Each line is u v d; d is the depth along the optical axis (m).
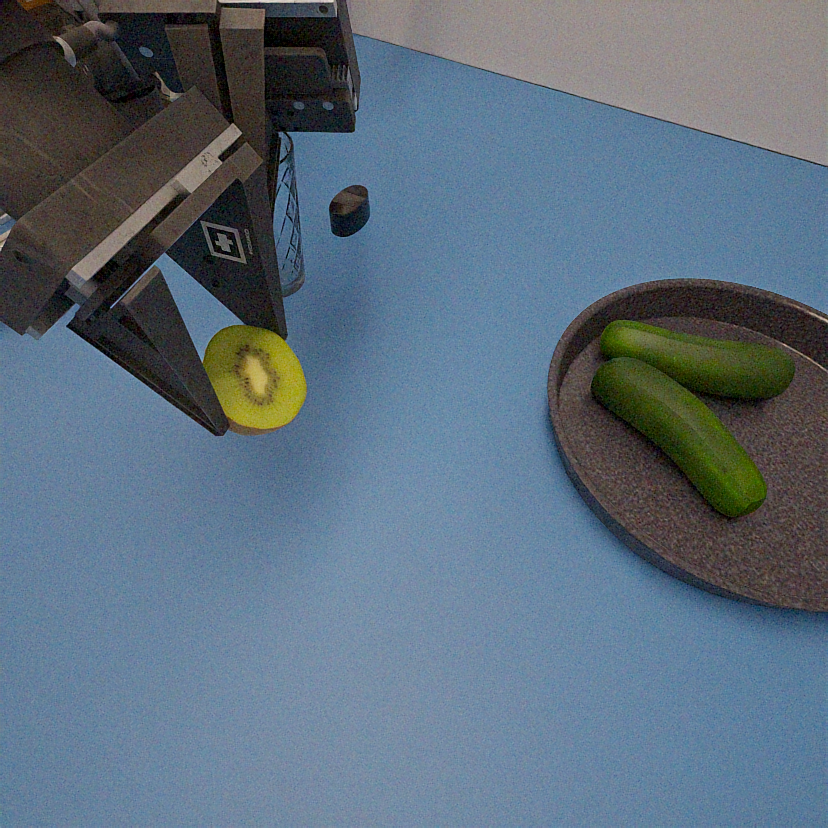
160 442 0.424
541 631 0.341
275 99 0.266
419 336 0.489
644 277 0.534
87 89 0.185
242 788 0.294
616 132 0.697
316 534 0.379
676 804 0.289
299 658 0.332
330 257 0.554
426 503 0.393
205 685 0.324
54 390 0.454
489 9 0.741
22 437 0.427
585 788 0.294
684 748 0.304
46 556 0.370
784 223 0.584
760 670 0.327
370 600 0.352
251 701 0.319
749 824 0.284
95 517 0.387
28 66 0.170
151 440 0.425
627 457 0.412
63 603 0.352
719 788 0.293
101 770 0.299
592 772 0.298
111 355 0.235
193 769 0.299
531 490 0.398
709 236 0.572
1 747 0.306
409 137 0.691
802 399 0.443
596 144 0.680
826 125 0.622
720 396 0.445
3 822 0.286
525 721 0.312
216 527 0.382
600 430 0.426
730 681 0.324
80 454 0.418
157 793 0.293
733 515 0.367
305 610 0.349
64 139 0.175
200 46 0.226
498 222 0.587
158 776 0.297
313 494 0.397
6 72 0.166
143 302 0.180
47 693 0.321
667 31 0.646
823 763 0.300
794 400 0.442
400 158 0.662
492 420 0.435
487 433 0.428
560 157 0.663
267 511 0.389
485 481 0.403
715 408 0.438
